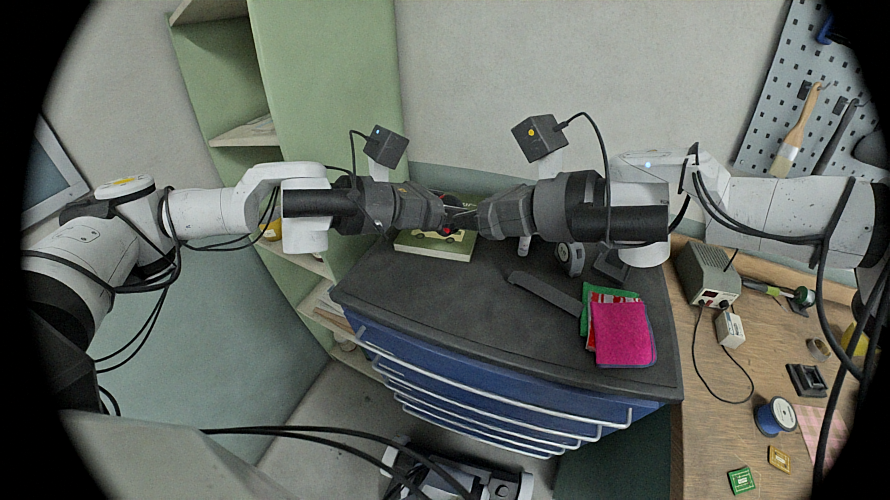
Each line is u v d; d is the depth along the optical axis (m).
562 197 0.278
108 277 0.124
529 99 0.564
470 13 0.477
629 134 0.514
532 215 0.325
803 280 0.422
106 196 0.147
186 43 0.357
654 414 0.406
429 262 0.554
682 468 0.238
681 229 0.580
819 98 0.226
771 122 0.311
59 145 0.190
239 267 0.727
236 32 0.463
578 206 0.256
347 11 0.396
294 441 0.915
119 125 0.296
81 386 0.051
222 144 0.484
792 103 0.265
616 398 0.345
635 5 0.340
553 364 0.374
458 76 0.589
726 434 0.252
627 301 0.431
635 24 0.365
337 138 0.506
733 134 0.388
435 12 0.498
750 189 0.135
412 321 0.446
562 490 0.657
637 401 0.334
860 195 0.064
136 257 0.182
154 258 0.211
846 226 0.071
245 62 0.530
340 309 0.949
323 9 0.346
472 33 0.508
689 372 0.359
